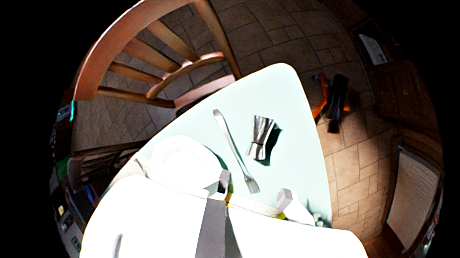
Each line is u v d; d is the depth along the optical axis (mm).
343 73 668
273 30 610
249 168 266
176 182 292
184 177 282
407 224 608
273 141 237
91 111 972
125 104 931
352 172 980
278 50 681
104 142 1158
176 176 284
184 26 608
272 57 711
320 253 63
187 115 233
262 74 190
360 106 745
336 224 1251
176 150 255
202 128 241
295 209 107
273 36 634
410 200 596
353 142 874
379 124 760
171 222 55
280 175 264
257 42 670
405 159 636
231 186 289
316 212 295
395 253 808
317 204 285
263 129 194
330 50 608
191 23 598
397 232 782
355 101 739
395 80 327
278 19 555
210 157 243
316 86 755
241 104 216
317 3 373
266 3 479
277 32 614
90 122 1052
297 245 65
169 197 65
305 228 77
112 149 377
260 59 726
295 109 209
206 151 238
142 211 53
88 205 651
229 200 305
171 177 288
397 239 837
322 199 278
